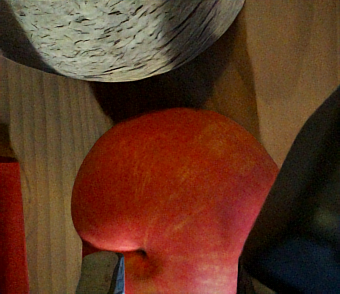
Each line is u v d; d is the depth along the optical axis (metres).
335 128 0.073
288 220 0.071
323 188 0.070
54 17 0.198
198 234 0.235
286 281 0.081
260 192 0.244
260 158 0.253
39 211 0.357
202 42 0.223
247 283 0.212
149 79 0.307
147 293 0.248
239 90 0.291
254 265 0.083
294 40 0.275
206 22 0.215
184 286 0.241
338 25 0.266
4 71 0.341
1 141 0.354
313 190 0.070
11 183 0.349
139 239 0.242
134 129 0.252
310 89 0.278
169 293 0.244
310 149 0.078
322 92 0.276
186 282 0.240
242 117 0.294
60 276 0.363
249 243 0.085
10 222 0.356
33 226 0.361
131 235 0.242
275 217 0.077
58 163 0.343
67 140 0.336
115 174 0.243
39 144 0.344
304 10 0.270
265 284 0.087
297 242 0.070
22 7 0.199
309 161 0.075
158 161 0.240
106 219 0.245
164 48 0.212
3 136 0.353
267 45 0.280
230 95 0.293
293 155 0.087
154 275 0.244
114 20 0.197
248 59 0.285
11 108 0.345
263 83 0.285
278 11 0.274
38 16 0.199
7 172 0.347
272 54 0.280
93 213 0.248
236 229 0.237
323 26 0.268
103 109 0.322
